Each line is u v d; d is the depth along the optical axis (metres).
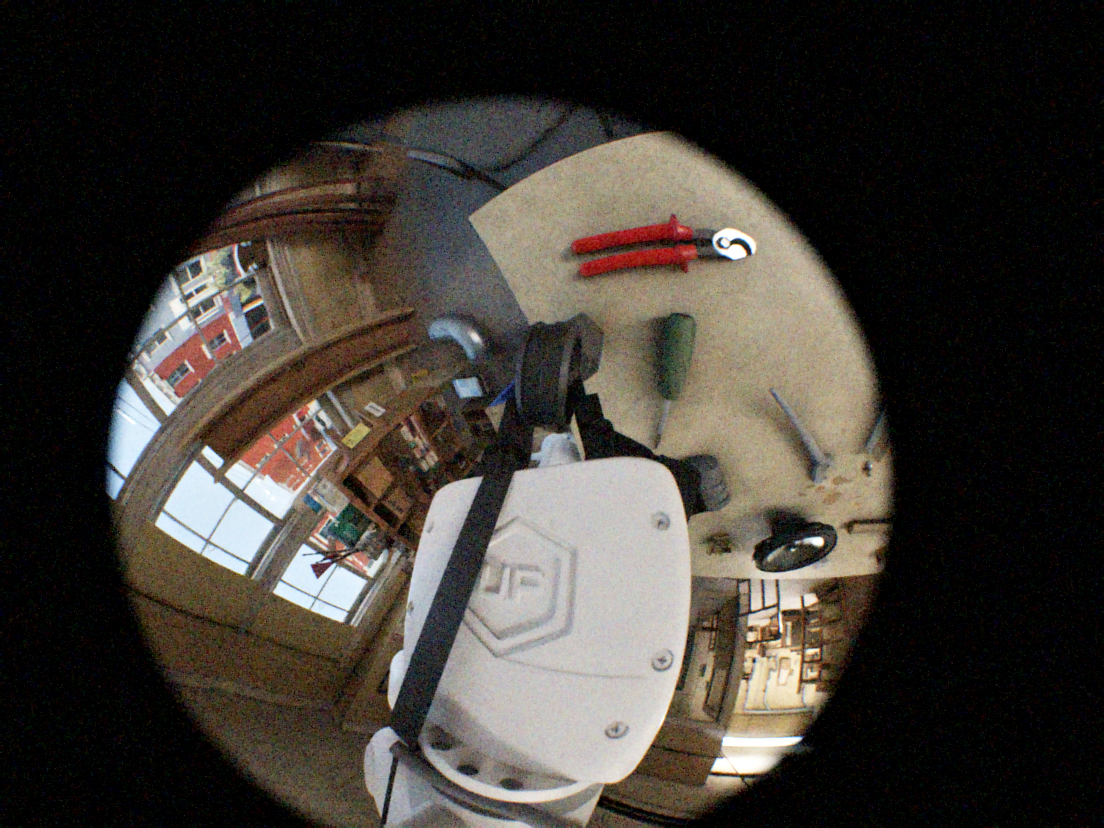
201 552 0.415
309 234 0.333
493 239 0.147
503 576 0.055
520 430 0.121
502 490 0.071
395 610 1.659
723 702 0.891
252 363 0.517
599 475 0.057
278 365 0.564
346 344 0.873
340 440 0.729
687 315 0.119
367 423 0.893
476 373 1.288
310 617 1.035
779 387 0.100
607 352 0.216
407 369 1.492
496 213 0.116
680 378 0.168
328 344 0.779
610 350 0.212
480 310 0.916
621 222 0.085
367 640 1.463
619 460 0.056
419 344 1.247
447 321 0.904
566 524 0.055
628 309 0.162
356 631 1.375
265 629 0.702
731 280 0.068
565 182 0.066
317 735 0.512
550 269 0.161
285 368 0.646
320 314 0.748
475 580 0.055
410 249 0.670
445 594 0.056
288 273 0.404
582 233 0.112
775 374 0.096
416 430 0.919
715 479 0.221
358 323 0.804
